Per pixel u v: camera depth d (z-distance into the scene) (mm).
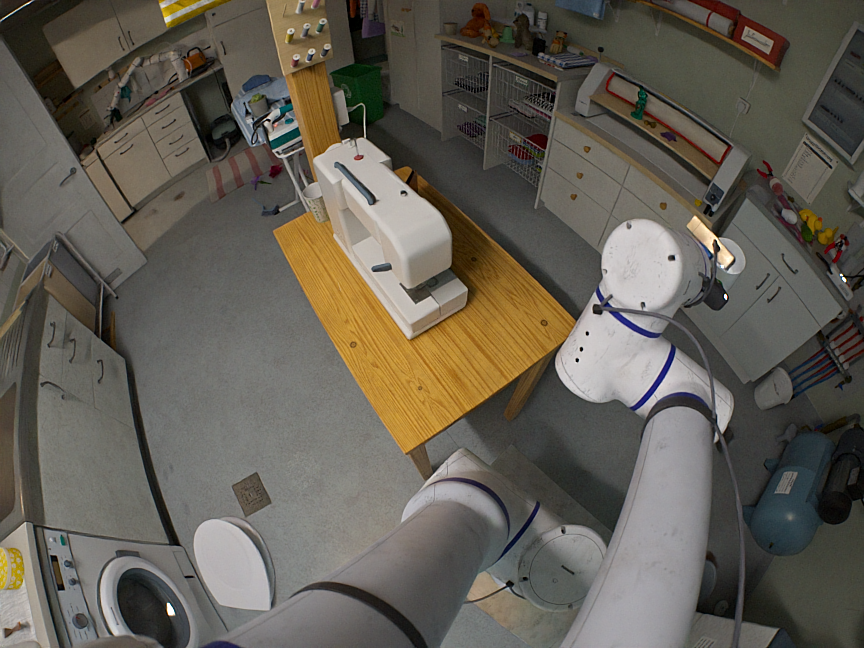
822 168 756
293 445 1416
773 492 918
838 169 679
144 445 1366
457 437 1435
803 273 870
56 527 474
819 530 716
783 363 1423
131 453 1150
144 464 1282
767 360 1213
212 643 107
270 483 1327
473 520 407
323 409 1499
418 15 1741
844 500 543
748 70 827
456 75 1905
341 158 713
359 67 2446
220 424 1452
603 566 196
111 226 1597
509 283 893
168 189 2501
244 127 1173
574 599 420
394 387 764
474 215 2059
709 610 900
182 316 1764
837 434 1025
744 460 1261
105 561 599
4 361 618
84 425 885
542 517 518
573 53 1480
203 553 1051
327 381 1564
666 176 1231
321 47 663
